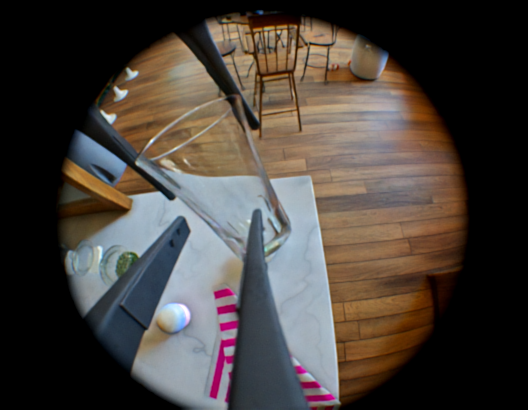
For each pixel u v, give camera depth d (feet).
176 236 0.300
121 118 6.937
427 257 4.081
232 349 1.324
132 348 0.177
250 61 7.216
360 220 4.567
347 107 5.832
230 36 8.318
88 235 1.788
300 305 1.391
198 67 7.489
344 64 6.664
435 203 4.487
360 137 5.383
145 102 7.067
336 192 4.876
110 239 1.741
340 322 3.870
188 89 6.977
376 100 5.853
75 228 1.841
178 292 1.510
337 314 3.933
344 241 4.442
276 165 5.330
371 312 3.859
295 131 5.672
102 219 1.831
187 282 1.531
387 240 4.334
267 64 3.864
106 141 0.342
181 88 7.064
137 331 0.192
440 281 3.460
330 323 1.326
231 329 1.374
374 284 4.047
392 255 4.206
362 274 4.150
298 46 3.489
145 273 0.218
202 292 1.493
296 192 1.702
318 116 5.797
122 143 0.360
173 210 1.769
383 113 5.633
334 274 4.220
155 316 1.459
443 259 4.003
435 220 4.343
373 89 6.052
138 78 7.942
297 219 1.617
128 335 0.177
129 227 1.761
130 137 6.432
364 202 4.709
